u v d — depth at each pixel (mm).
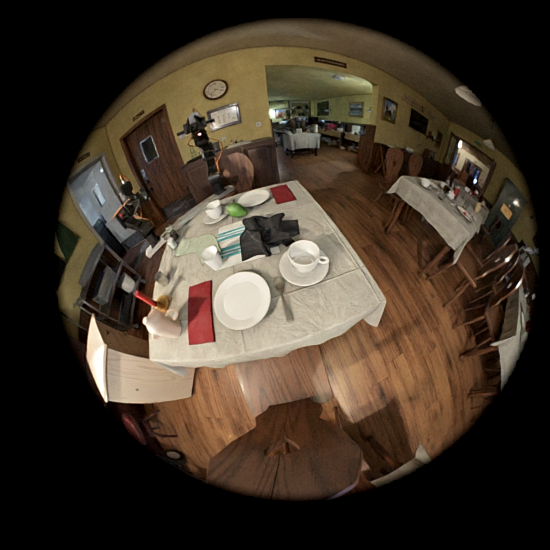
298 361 495
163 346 266
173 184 1731
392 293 1091
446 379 477
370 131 2016
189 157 1492
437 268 1184
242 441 140
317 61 667
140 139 741
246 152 1494
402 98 1139
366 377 719
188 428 350
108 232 1220
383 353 807
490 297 433
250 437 163
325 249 461
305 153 3504
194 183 1520
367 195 2081
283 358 504
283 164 3175
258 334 314
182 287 395
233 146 1411
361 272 402
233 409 590
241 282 392
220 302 352
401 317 951
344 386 703
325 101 4153
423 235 1506
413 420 351
